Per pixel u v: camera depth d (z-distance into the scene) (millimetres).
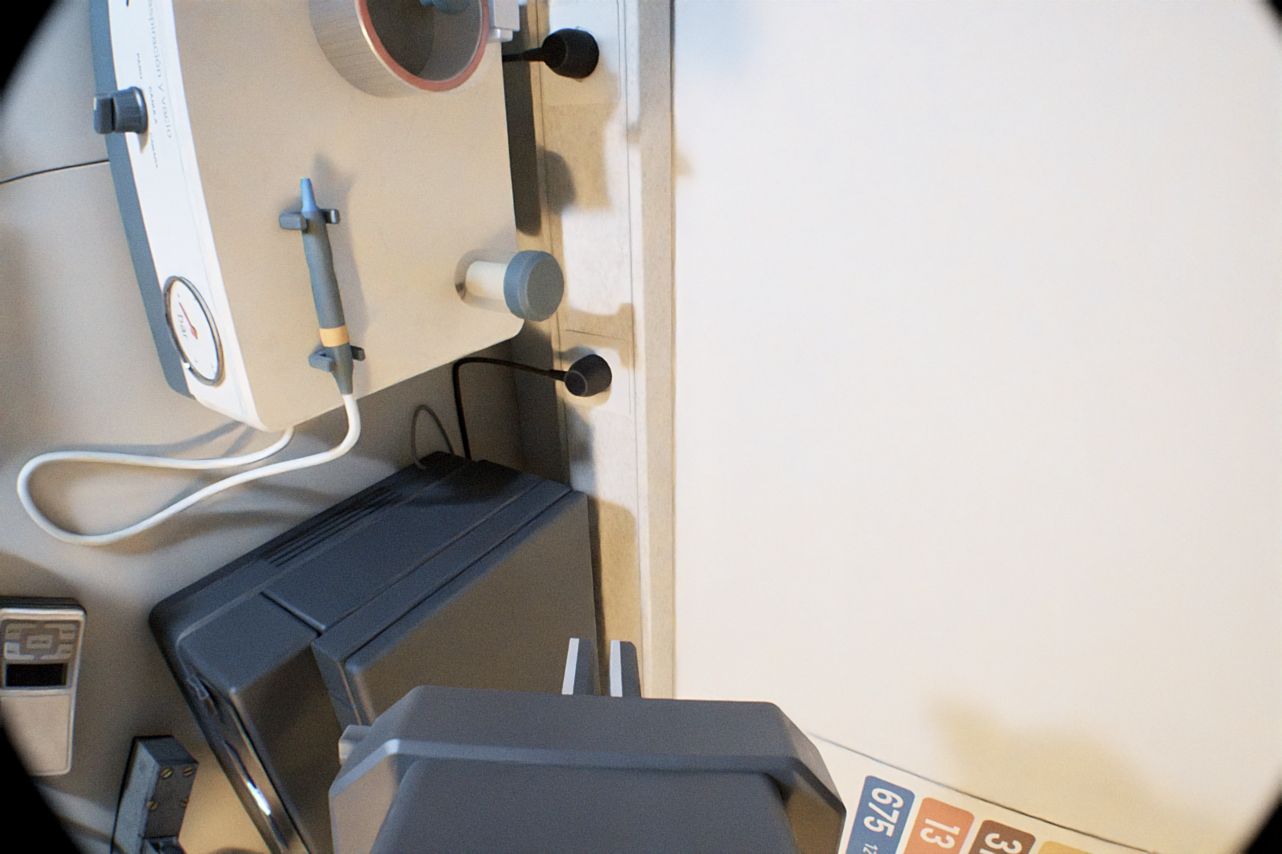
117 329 362
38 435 330
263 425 342
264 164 312
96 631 375
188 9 259
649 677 699
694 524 653
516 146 594
